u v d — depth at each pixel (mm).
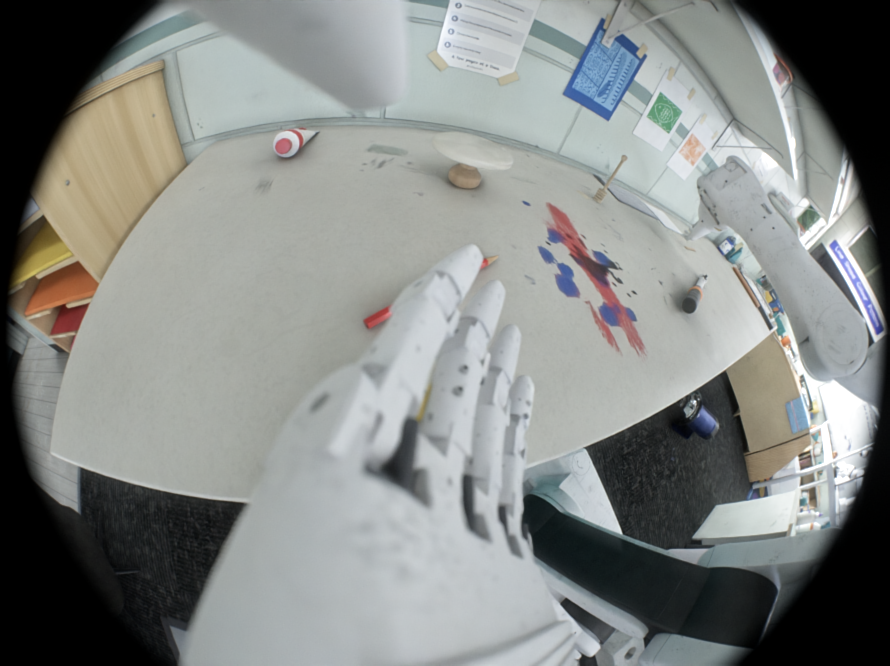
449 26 221
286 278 169
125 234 171
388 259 199
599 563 257
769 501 510
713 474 1031
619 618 156
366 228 213
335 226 206
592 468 558
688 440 1126
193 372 117
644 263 327
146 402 94
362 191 242
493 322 91
